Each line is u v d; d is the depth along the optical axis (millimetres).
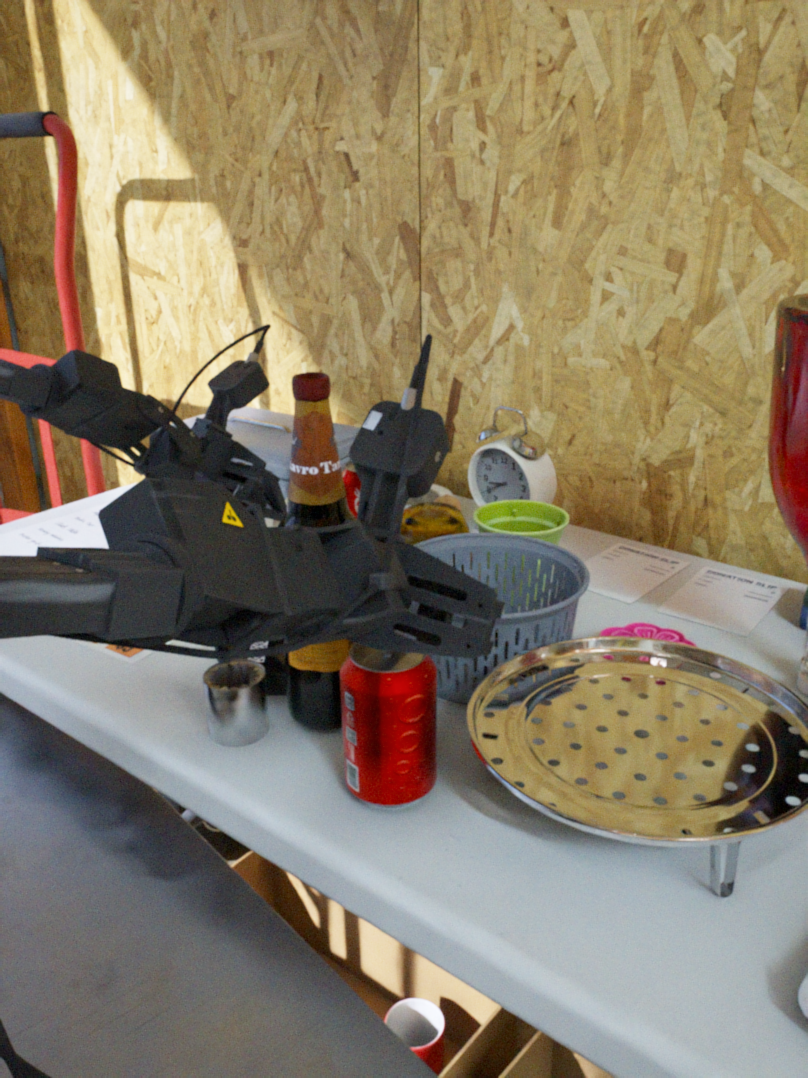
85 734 786
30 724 927
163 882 724
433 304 1218
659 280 1017
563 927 553
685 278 999
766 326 961
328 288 1325
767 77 890
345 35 1177
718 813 568
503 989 541
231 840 1673
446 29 1086
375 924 603
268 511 985
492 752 628
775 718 661
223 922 686
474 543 872
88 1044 594
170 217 1491
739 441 1016
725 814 567
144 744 735
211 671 733
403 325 1260
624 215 1020
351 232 1267
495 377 1191
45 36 1551
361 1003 619
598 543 1084
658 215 996
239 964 651
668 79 948
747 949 536
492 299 1159
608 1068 505
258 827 657
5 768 861
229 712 711
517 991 533
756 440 1003
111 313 1670
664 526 1104
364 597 472
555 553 842
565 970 524
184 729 748
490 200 1118
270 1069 576
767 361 971
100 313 1691
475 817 645
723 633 882
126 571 345
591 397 1113
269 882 1495
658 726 653
